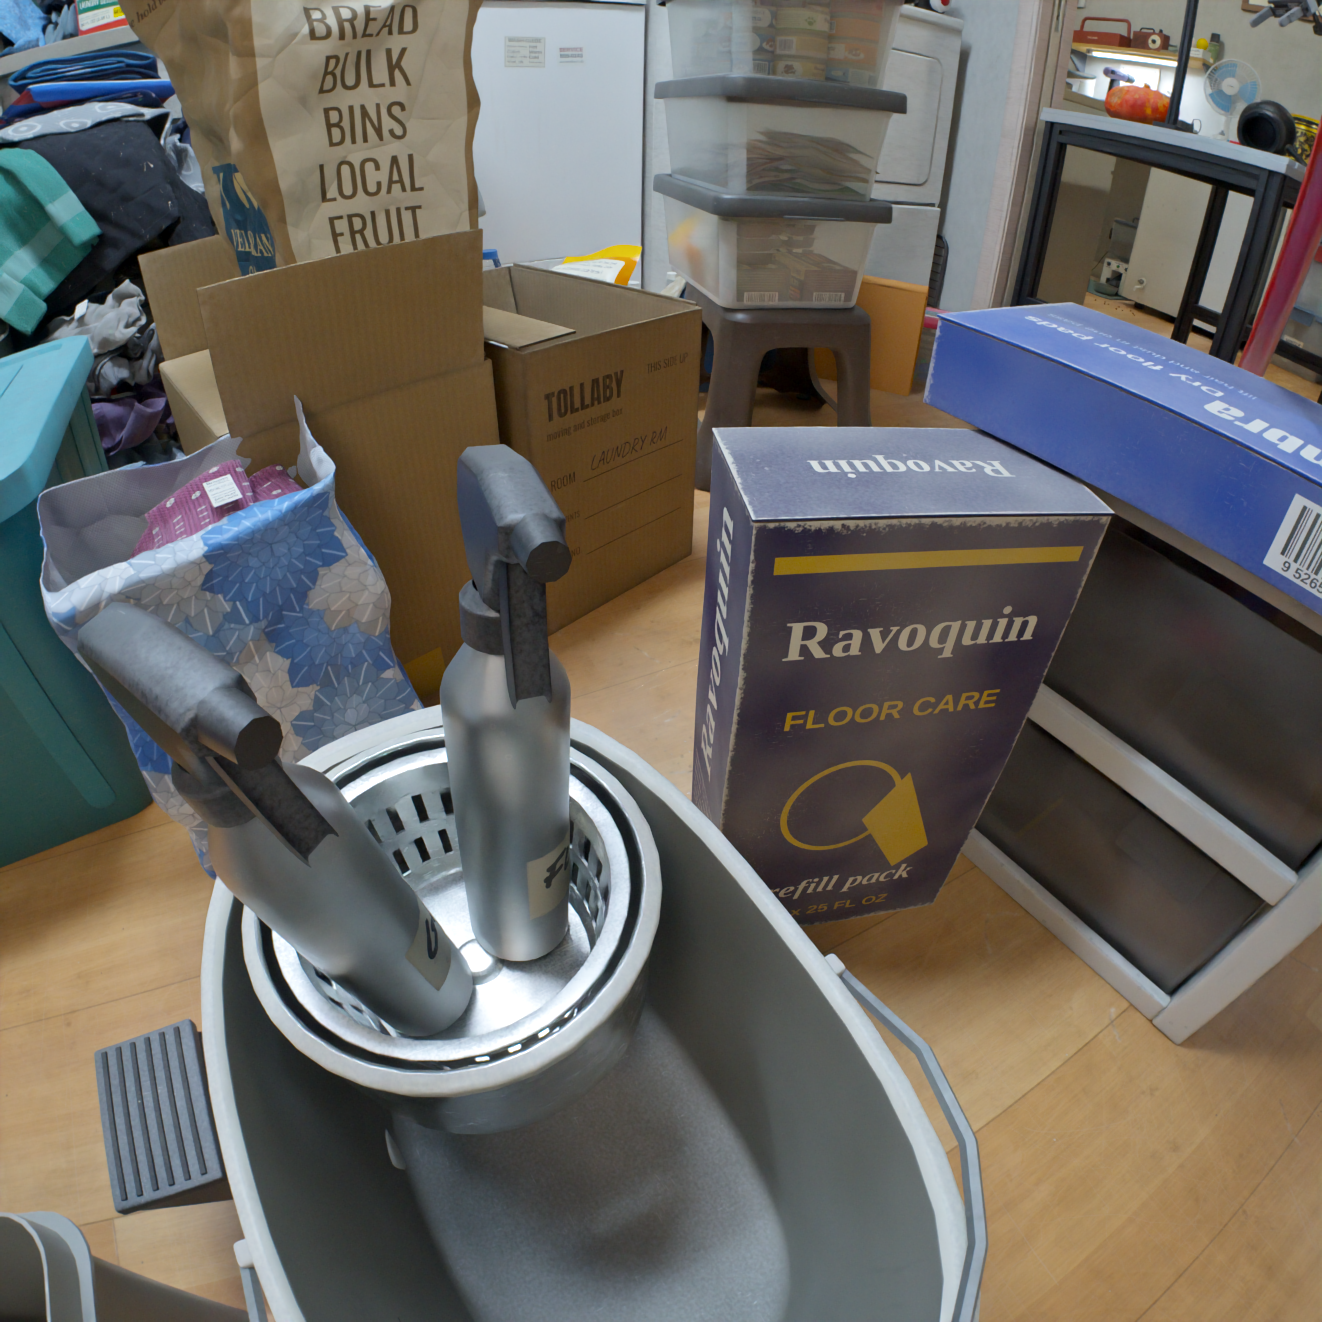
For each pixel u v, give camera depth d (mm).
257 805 199
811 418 1507
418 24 481
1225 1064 489
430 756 415
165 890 596
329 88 467
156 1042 359
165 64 458
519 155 1546
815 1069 337
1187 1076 486
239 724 159
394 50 484
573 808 403
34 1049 449
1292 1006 521
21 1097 414
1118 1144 450
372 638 592
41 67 870
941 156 1697
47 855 603
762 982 368
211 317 462
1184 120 2737
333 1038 366
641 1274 387
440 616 785
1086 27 2949
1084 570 402
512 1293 371
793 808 498
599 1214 419
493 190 1571
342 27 433
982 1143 463
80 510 458
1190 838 458
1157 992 522
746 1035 405
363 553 544
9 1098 410
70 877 589
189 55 449
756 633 393
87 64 918
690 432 942
